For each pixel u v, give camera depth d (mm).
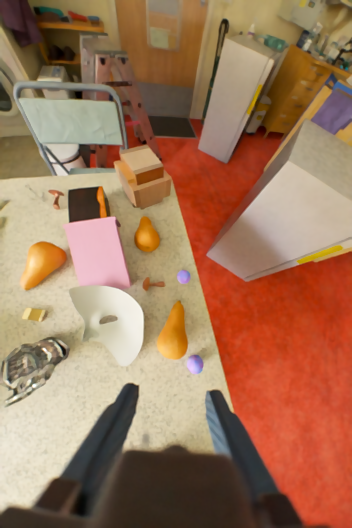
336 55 1420
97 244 269
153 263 362
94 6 1017
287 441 846
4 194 365
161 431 250
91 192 349
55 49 1071
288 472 785
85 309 260
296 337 1099
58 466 212
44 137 569
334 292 1309
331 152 504
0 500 184
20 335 268
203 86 1680
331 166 463
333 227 495
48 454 215
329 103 730
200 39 1312
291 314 1161
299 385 977
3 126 1272
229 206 1475
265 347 1037
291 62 1460
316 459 826
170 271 361
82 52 856
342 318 1224
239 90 1131
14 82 1044
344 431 905
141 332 260
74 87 490
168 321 285
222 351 986
